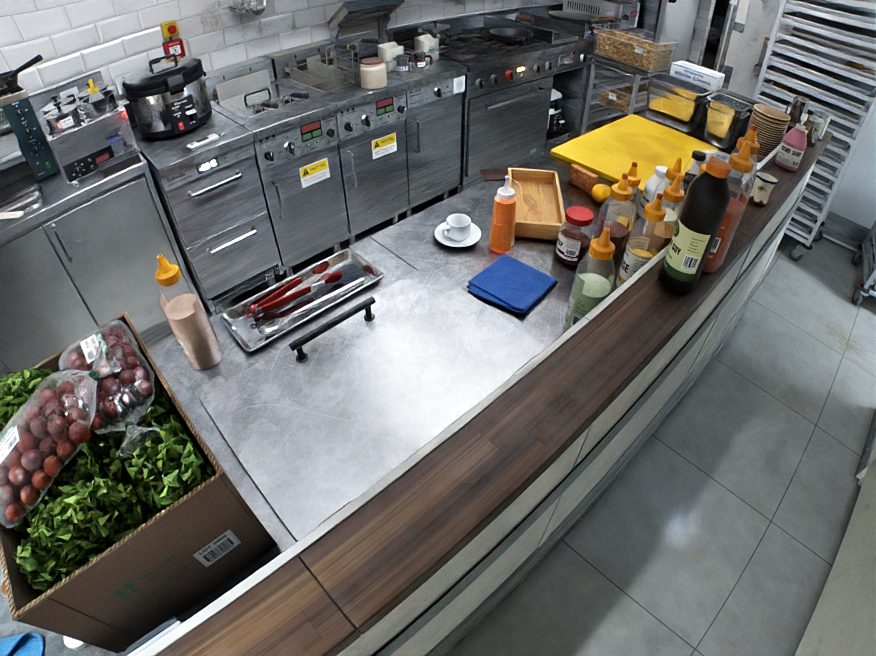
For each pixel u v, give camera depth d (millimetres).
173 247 1966
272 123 1862
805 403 1945
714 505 1631
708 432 1862
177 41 1918
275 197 2083
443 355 905
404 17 2760
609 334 793
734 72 2817
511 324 963
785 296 2478
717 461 1764
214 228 1946
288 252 2298
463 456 634
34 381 563
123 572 475
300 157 2048
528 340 933
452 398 835
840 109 2240
